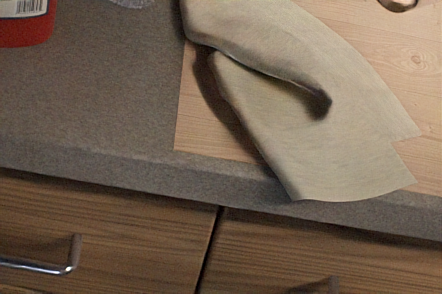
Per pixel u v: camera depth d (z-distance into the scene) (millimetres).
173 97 866
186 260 916
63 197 870
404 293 936
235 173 818
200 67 899
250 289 939
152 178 823
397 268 914
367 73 938
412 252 899
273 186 824
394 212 838
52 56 873
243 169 822
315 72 894
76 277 938
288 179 809
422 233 854
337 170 836
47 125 813
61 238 904
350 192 825
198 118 852
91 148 806
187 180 823
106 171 820
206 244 902
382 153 862
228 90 862
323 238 891
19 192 868
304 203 835
